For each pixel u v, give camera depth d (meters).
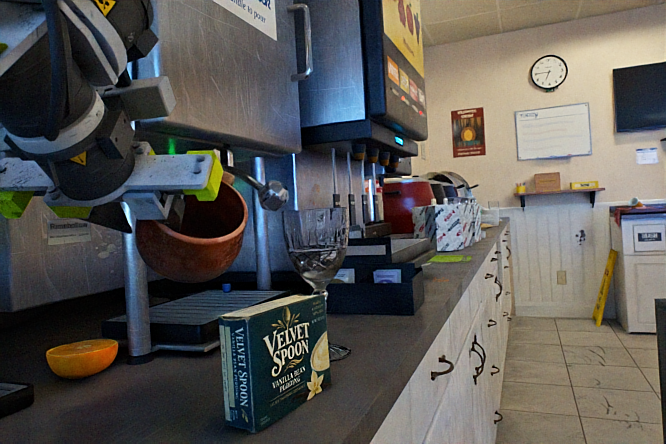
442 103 4.573
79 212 0.336
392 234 2.194
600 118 4.087
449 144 4.555
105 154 0.308
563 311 4.207
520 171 4.328
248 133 0.683
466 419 1.167
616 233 3.816
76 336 0.718
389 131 0.991
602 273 4.096
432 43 4.526
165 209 0.353
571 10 3.935
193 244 0.393
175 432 0.376
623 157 4.029
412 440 0.663
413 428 0.665
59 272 0.677
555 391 2.626
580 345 3.396
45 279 0.657
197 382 0.487
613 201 4.062
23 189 0.340
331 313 0.767
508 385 2.750
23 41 0.239
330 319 0.731
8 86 0.247
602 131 4.083
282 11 0.807
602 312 3.824
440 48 4.572
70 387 0.495
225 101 0.634
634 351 3.202
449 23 4.054
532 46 4.274
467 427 1.175
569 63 4.168
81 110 0.282
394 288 0.732
